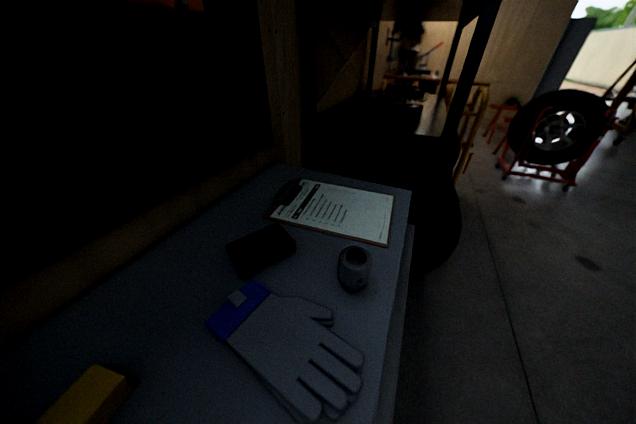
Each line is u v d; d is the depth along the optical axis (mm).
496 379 1050
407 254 570
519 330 1241
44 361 303
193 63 425
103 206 382
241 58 584
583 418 948
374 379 300
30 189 302
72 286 379
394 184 1061
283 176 754
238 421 262
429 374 1057
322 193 668
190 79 472
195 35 398
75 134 331
